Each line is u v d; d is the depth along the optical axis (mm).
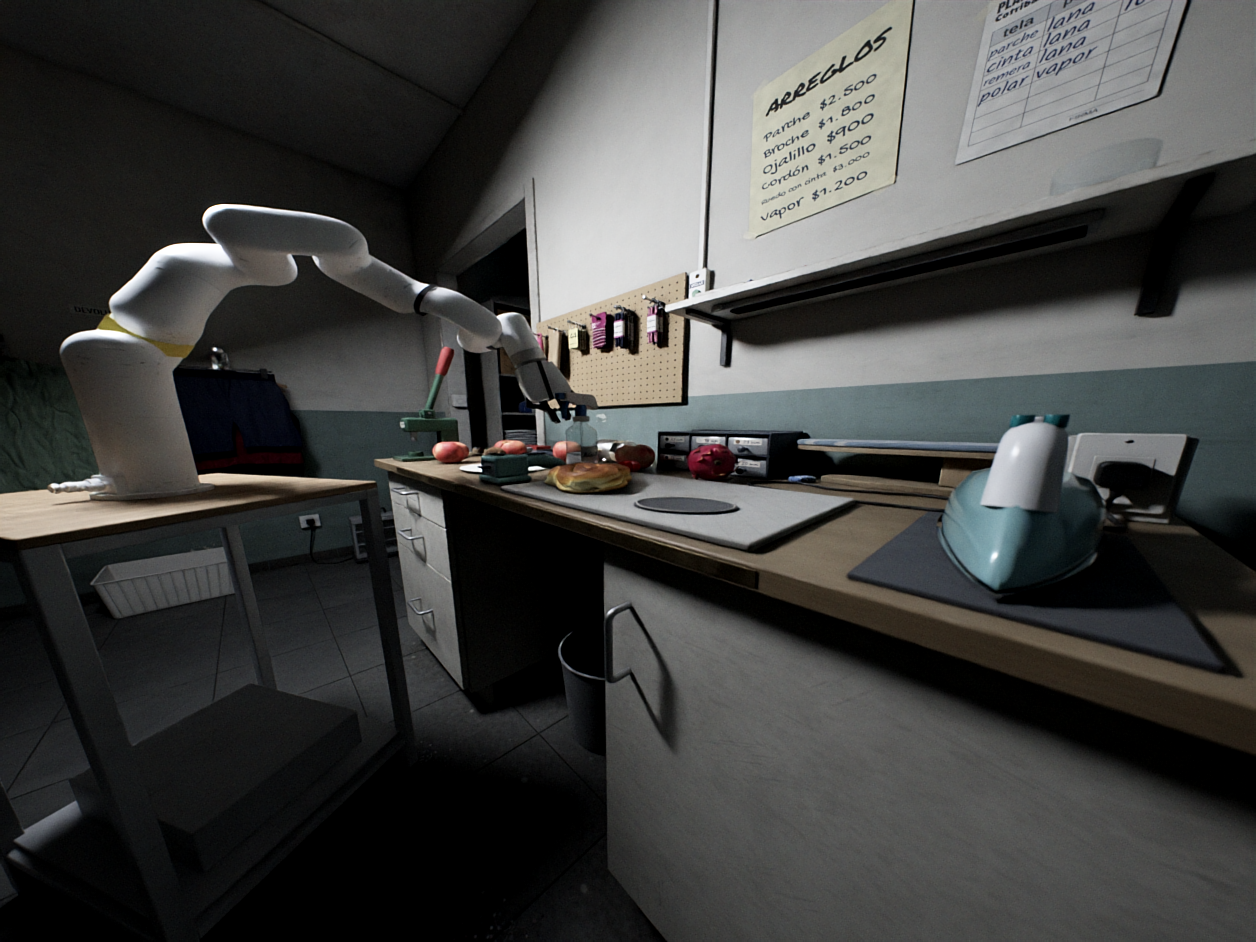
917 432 699
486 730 993
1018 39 544
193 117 1665
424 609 1168
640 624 458
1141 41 476
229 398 1689
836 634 295
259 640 935
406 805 798
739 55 815
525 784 844
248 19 1277
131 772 453
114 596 1535
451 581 944
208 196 1729
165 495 581
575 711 917
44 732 987
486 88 1492
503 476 688
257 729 752
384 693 1129
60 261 1506
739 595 352
